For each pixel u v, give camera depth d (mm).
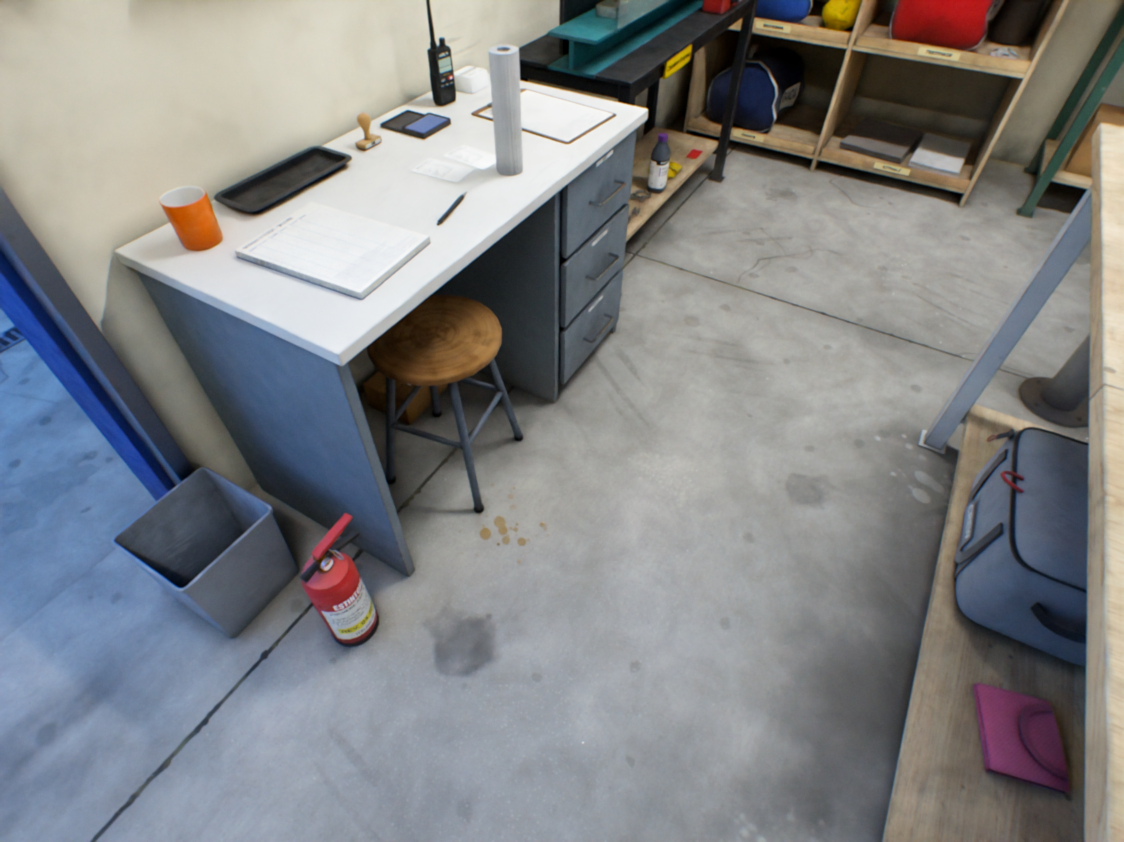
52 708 1336
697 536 1638
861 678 1388
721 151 2900
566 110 1640
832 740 1301
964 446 1637
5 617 1477
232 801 1220
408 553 1501
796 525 1663
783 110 3246
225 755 1276
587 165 1477
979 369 1628
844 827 1196
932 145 3026
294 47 1347
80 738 1296
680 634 1456
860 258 2545
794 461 1813
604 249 1796
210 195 1310
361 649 1428
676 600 1514
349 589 1286
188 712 1332
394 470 1783
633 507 1700
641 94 2962
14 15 938
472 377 2050
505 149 1350
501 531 1645
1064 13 2714
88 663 1402
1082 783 1101
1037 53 2378
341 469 1319
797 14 2783
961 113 3125
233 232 1226
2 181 1001
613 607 1501
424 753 1280
